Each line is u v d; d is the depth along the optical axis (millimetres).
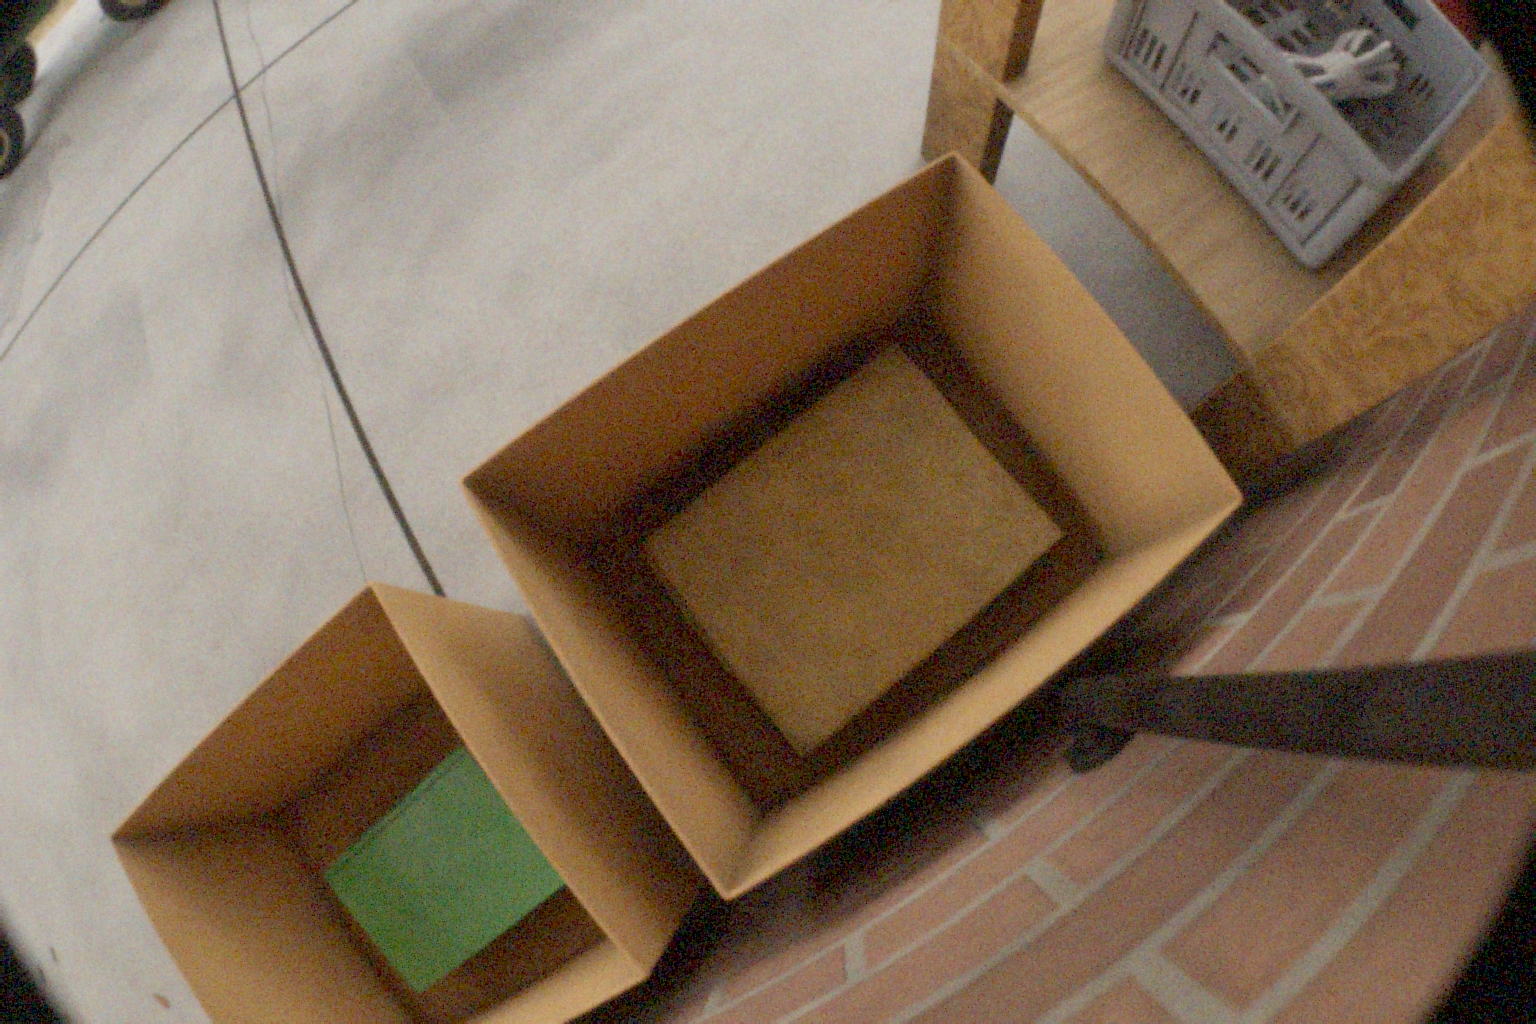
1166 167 601
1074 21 647
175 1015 703
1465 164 249
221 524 853
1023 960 257
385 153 952
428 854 645
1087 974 214
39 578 878
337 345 888
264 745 578
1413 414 448
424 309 883
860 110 888
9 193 1151
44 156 1149
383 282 900
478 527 816
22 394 971
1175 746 351
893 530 681
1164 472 535
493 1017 572
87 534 880
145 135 1070
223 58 1084
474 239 898
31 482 922
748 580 682
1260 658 358
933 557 672
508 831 645
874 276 643
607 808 600
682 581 689
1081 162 609
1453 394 388
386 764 763
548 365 849
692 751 626
